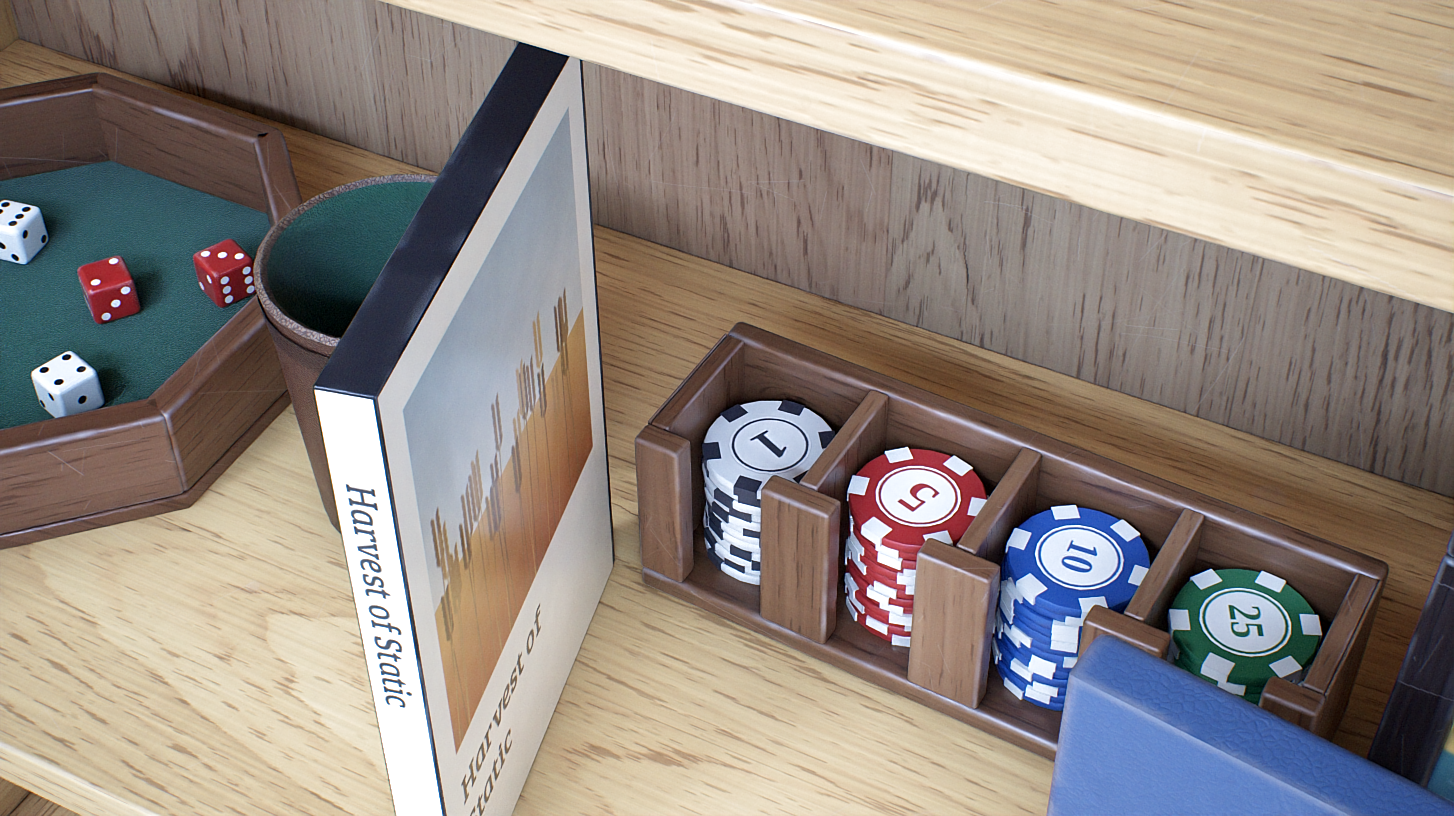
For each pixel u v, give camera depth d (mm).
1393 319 632
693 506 635
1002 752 591
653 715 601
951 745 593
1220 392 680
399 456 439
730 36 309
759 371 631
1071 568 573
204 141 750
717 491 609
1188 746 435
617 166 744
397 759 504
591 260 559
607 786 584
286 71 794
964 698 590
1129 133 287
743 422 621
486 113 490
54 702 606
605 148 741
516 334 504
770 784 584
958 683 587
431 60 754
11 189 771
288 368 601
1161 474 671
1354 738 594
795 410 624
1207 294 658
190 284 731
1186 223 292
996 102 294
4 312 721
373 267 644
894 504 591
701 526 644
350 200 627
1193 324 668
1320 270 286
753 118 700
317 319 637
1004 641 591
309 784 585
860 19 300
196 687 610
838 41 300
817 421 621
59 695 608
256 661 617
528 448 531
